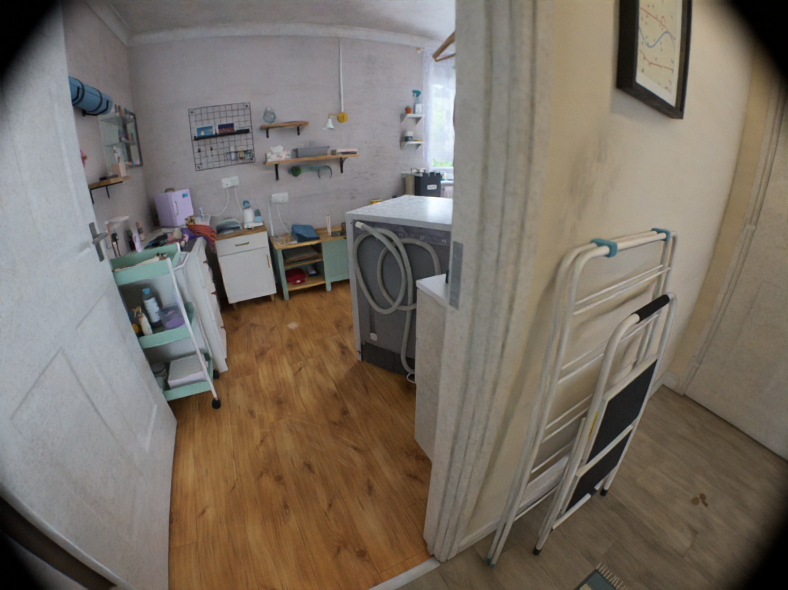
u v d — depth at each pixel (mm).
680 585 641
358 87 2521
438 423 664
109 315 942
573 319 581
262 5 1596
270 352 1971
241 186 2445
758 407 1039
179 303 1229
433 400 1119
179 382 1403
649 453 1151
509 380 517
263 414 1493
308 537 954
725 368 1203
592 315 622
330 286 2773
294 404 1566
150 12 1302
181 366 1487
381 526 1003
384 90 2633
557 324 498
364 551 917
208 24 1703
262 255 2380
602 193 471
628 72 360
